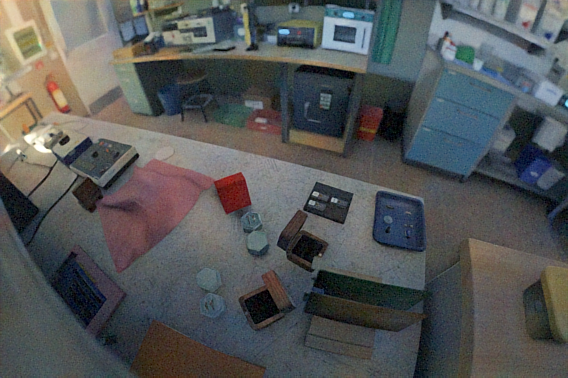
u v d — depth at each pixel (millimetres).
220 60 2191
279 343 292
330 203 466
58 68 1757
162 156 590
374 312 241
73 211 450
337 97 1445
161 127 2086
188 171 546
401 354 267
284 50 1387
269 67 2086
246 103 2157
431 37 1325
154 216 430
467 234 1212
